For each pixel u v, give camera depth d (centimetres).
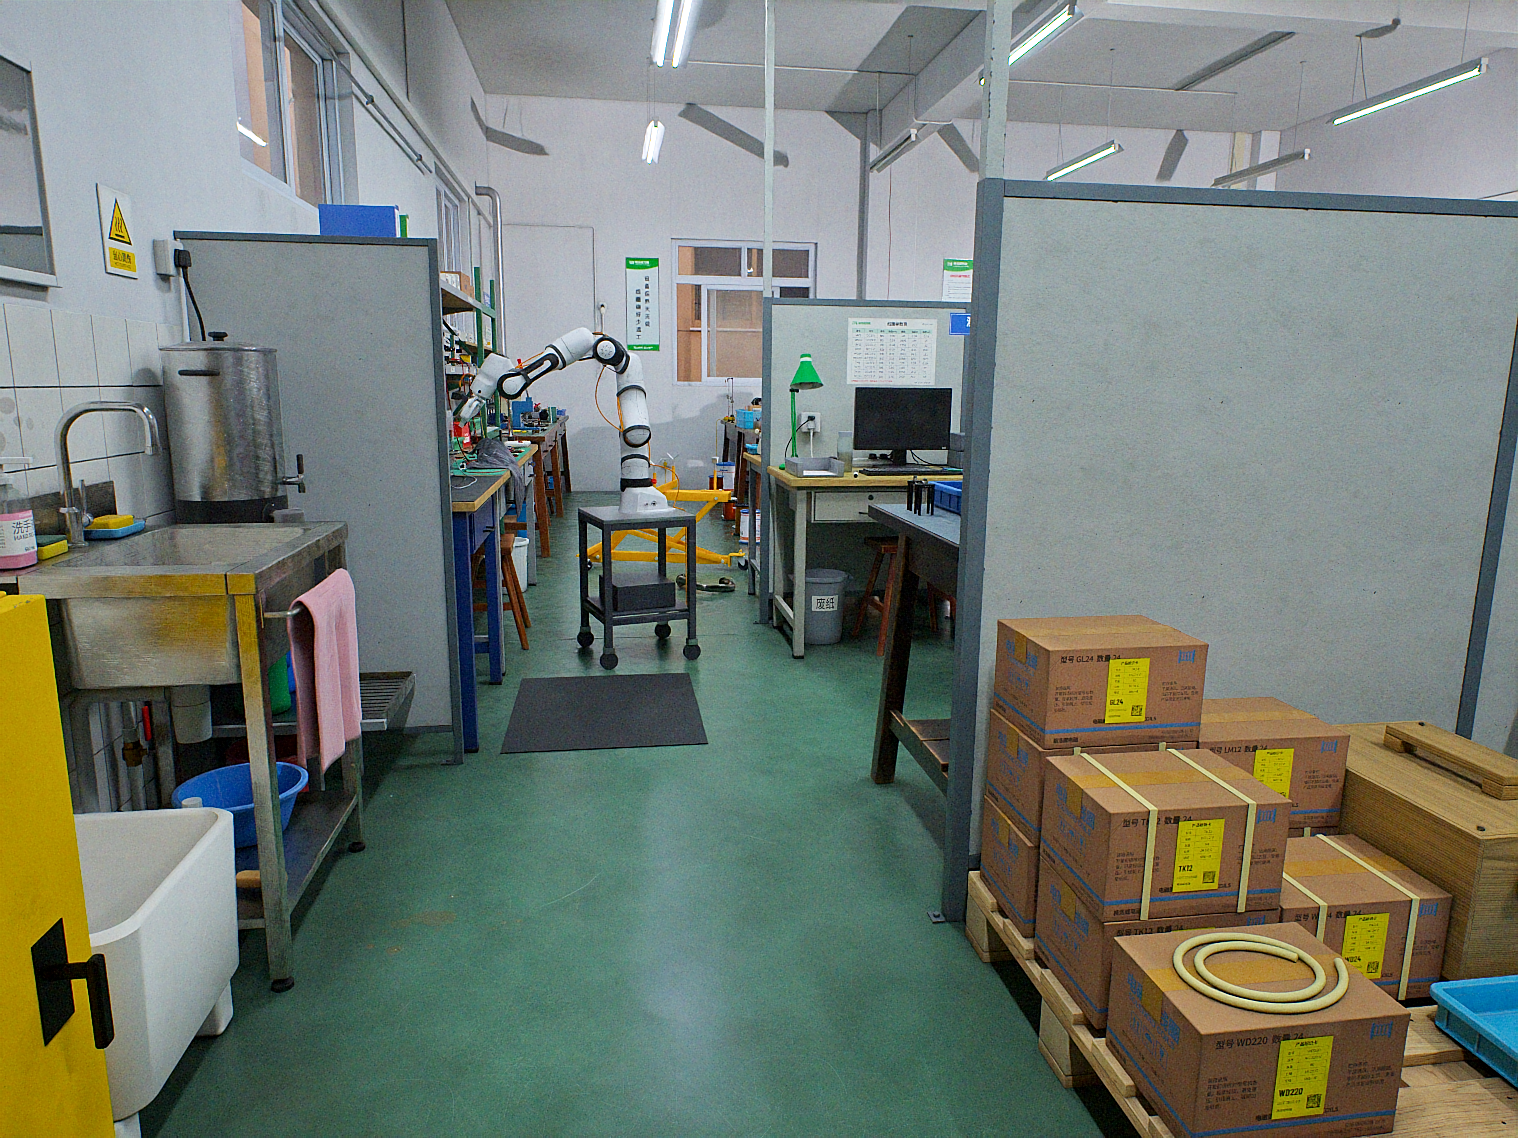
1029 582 194.3
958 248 1011.4
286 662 252.0
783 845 238.9
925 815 256.3
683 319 1146.5
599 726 318.8
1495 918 154.5
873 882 221.6
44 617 107.8
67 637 170.2
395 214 344.5
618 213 954.2
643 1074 159.5
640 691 355.2
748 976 186.1
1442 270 195.4
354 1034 168.6
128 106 228.0
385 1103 152.6
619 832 245.0
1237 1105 124.8
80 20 207.7
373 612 276.3
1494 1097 136.2
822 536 455.1
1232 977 133.3
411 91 566.4
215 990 157.0
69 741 197.2
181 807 197.6
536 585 538.9
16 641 102.7
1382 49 774.8
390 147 507.7
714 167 959.9
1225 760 163.5
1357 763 181.0
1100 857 146.5
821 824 250.5
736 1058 163.5
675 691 355.6
